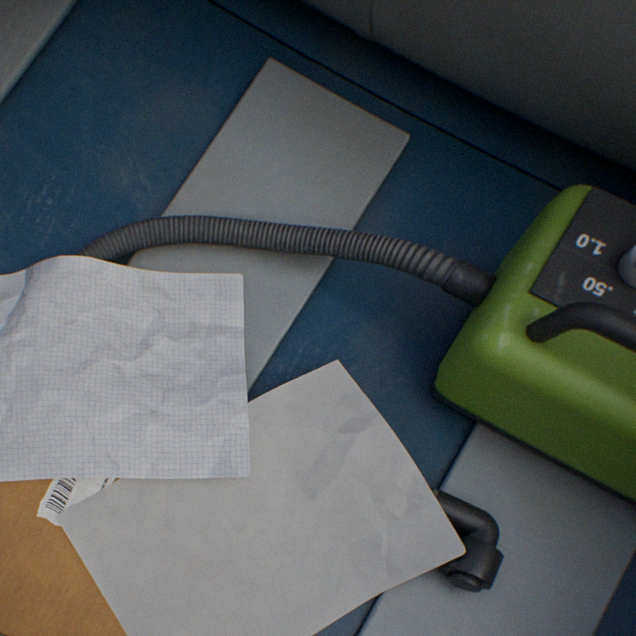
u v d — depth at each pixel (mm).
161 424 549
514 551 558
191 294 602
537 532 562
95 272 585
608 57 499
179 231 593
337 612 552
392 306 616
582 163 645
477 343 481
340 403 556
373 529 548
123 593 534
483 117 654
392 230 634
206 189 627
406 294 619
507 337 471
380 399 596
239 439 548
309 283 609
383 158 639
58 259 582
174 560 547
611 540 562
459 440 589
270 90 652
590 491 571
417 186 645
